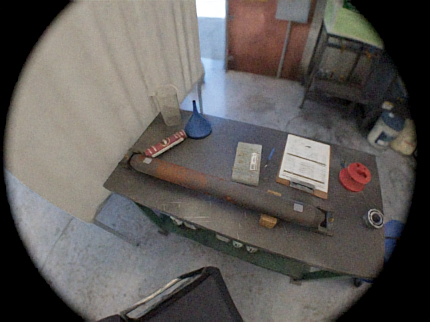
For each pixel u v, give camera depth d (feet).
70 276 4.315
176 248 4.788
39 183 1.917
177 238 4.947
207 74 10.039
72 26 1.763
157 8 2.925
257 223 2.259
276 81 9.344
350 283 3.928
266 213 2.062
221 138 3.150
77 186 2.539
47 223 5.248
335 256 1.948
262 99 8.456
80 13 1.783
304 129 7.186
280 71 9.067
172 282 2.537
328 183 2.517
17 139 1.595
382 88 5.845
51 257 4.597
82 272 4.404
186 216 2.357
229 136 3.169
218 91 8.998
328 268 1.883
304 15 6.553
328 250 1.998
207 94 8.889
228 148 3.008
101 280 4.302
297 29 7.409
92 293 4.090
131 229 5.135
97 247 4.828
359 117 7.194
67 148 2.177
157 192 2.585
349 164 2.699
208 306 2.860
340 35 5.268
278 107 8.062
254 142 3.059
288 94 8.624
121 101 2.888
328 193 2.437
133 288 4.205
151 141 3.186
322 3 6.223
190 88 4.992
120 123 3.020
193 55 4.638
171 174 2.320
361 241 2.011
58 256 4.633
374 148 6.443
